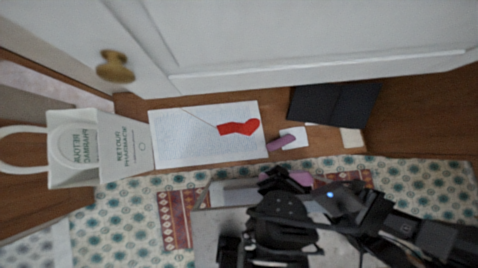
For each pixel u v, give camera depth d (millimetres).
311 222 155
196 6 108
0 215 815
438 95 392
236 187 1218
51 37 119
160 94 252
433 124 412
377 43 175
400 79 467
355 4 120
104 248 1340
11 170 274
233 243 612
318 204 202
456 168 1474
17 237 1032
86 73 452
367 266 660
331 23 137
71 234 1344
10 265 1311
